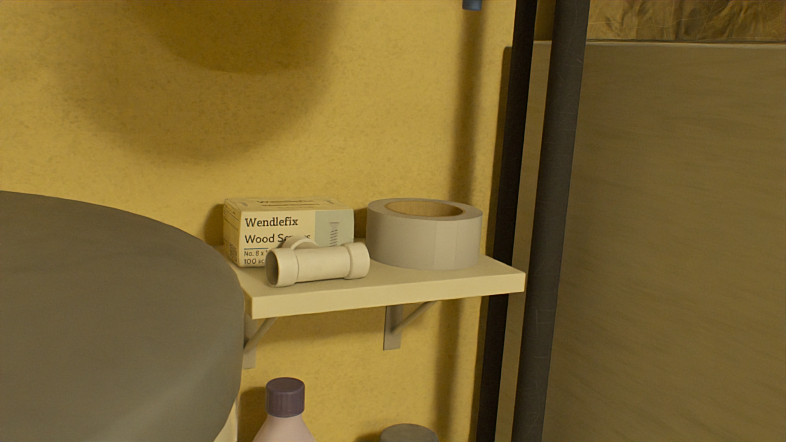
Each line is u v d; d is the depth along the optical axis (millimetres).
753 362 600
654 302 688
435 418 941
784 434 579
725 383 624
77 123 684
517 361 872
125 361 256
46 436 209
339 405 873
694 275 647
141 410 232
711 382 636
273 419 754
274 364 825
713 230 628
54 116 675
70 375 240
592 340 761
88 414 223
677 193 659
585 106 756
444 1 826
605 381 747
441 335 919
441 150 864
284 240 702
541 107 816
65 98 676
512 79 776
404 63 820
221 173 754
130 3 684
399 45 813
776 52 572
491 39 863
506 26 869
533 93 827
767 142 581
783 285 574
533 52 824
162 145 722
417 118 841
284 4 747
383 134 826
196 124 733
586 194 760
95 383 239
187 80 720
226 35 728
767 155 582
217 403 286
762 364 593
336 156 807
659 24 718
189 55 716
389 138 831
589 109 751
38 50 658
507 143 788
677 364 667
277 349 823
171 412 245
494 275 721
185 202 744
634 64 697
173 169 732
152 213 731
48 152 679
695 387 651
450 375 938
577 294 778
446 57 842
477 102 872
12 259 354
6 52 647
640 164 696
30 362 246
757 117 588
